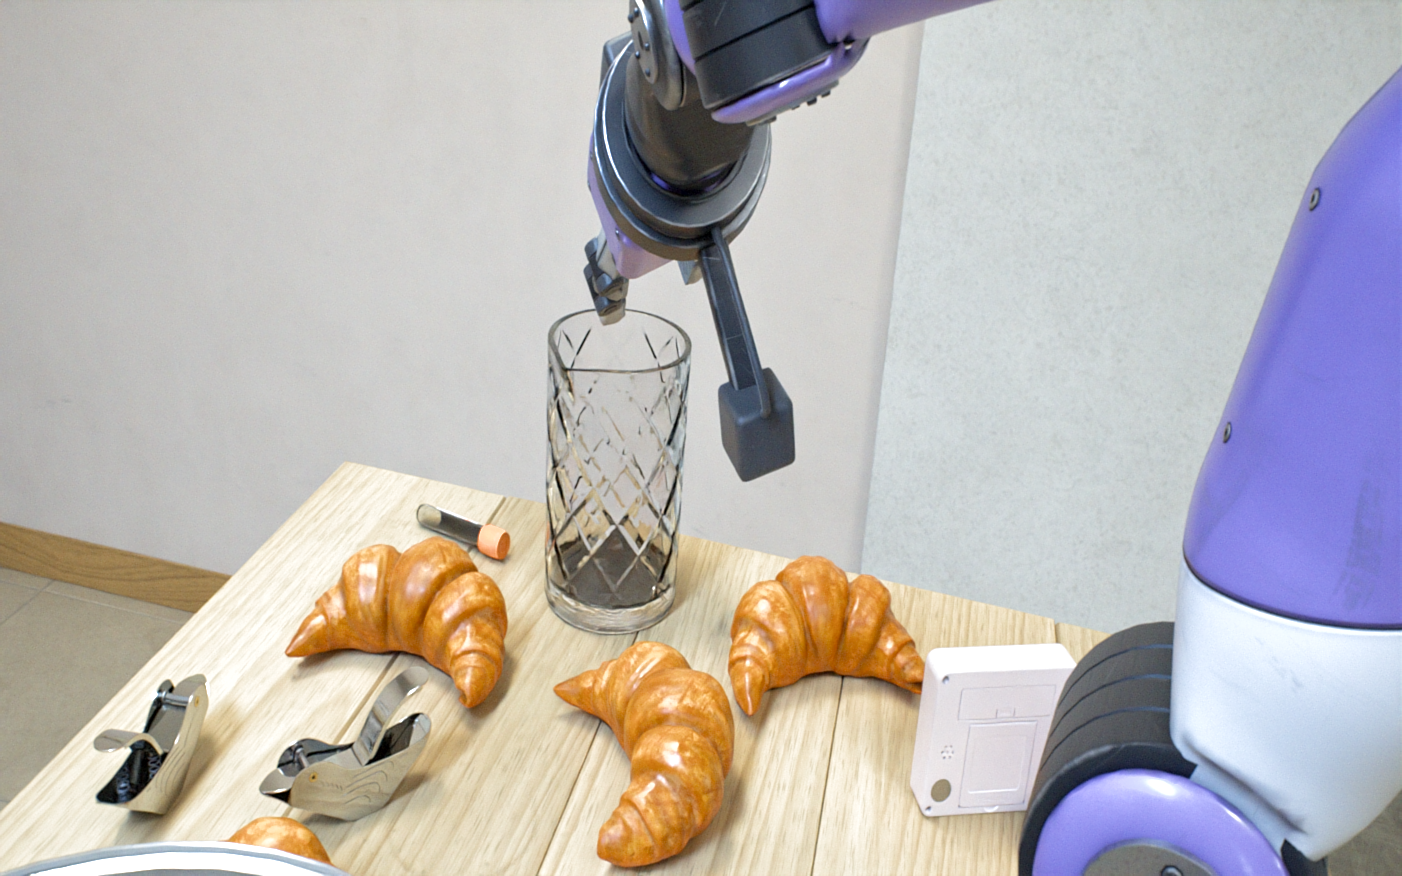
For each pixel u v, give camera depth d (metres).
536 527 0.907
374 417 2.194
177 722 0.660
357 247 2.100
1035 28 1.697
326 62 2.012
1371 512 0.272
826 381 1.972
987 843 0.678
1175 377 1.793
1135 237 1.748
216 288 2.190
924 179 1.791
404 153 2.027
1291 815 0.299
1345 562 0.277
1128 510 1.868
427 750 0.700
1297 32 1.627
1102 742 0.322
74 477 2.390
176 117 2.107
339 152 2.054
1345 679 0.282
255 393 2.237
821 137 1.857
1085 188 1.743
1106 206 1.744
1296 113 1.655
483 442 2.157
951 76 1.740
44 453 2.389
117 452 2.349
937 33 1.727
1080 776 0.325
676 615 0.829
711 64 0.327
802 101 0.329
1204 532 0.304
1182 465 1.829
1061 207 1.758
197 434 2.294
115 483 2.372
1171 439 1.821
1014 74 1.720
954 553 1.955
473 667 0.720
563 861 0.640
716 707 0.667
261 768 0.679
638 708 0.670
